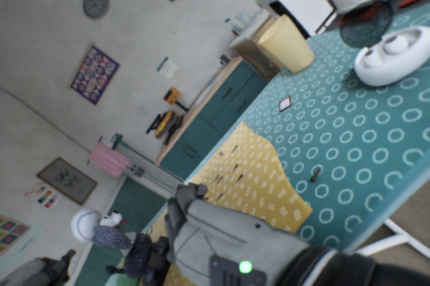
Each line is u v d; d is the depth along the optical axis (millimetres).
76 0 1691
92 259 1347
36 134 1875
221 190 316
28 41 1763
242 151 339
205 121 1852
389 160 118
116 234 251
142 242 293
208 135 1896
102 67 2062
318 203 157
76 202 1692
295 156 221
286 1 587
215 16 2030
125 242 254
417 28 123
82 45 1919
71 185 1796
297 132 243
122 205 2163
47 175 1623
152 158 2633
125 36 1978
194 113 1772
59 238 1271
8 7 1618
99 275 1273
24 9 1640
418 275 53
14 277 212
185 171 2020
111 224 275
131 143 2507
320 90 250
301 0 573
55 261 264
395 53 131
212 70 2283
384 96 149
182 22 2013
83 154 2329
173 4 1911
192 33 2080
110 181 2345
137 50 2067
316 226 145
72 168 1985
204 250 114
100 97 2211
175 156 1938
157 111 2391
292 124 263
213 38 2133
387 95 146
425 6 159
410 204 602
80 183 1920
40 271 232
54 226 1314
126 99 2275
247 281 93
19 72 1876
